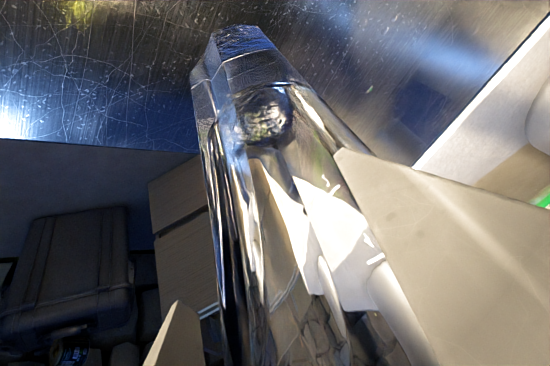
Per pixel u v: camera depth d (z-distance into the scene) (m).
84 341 1.038
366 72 0.216
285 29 0.179
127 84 0.171
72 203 1.307
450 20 0.211
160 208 1.219
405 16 0.198
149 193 1.310
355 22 0.190
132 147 0.197
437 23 0.209
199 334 0.056
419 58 0.223
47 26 0.143
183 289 0.933
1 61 0.146
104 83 0.167
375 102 0.237
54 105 0.166
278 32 0.179
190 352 0.052
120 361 1.215
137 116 0.185
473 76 0.253
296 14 0.175
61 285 1.054
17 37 0.142
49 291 1.034
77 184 1.256
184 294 0.921
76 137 0.181
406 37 0.208
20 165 1.131
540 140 0.313
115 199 1.364
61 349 0.968
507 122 0.310
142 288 1.516
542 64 0.270
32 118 0.167
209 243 1.007
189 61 0.174
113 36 0.154
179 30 0.162
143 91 0.176
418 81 0.237
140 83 0.173
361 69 0.214
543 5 0.228
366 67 0.214
